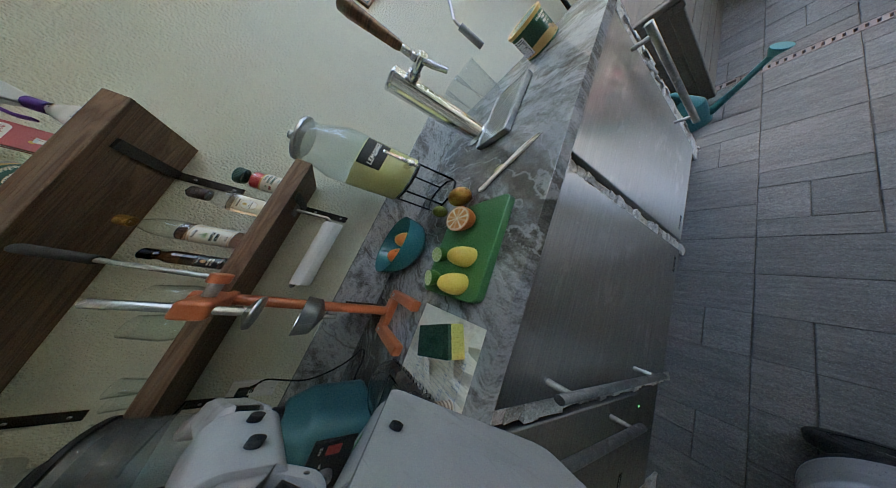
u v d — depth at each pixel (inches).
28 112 17.78
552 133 15.19
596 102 17.88
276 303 18.84
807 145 27.60
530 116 18.99
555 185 13.37
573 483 2.74
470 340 12.52
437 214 23.81
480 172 22.31
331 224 24.49
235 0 24.37
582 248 16.56
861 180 23.48
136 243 20.61
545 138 15.61
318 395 18.04
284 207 19.44
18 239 13.34
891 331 19.07
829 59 29.42
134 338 20.50
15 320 15.38
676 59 34.23
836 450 16.01
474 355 11.76
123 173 16.99
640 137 22.74
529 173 15.26
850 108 26.20
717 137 35.62
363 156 20.53
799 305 23.12
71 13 18.87
